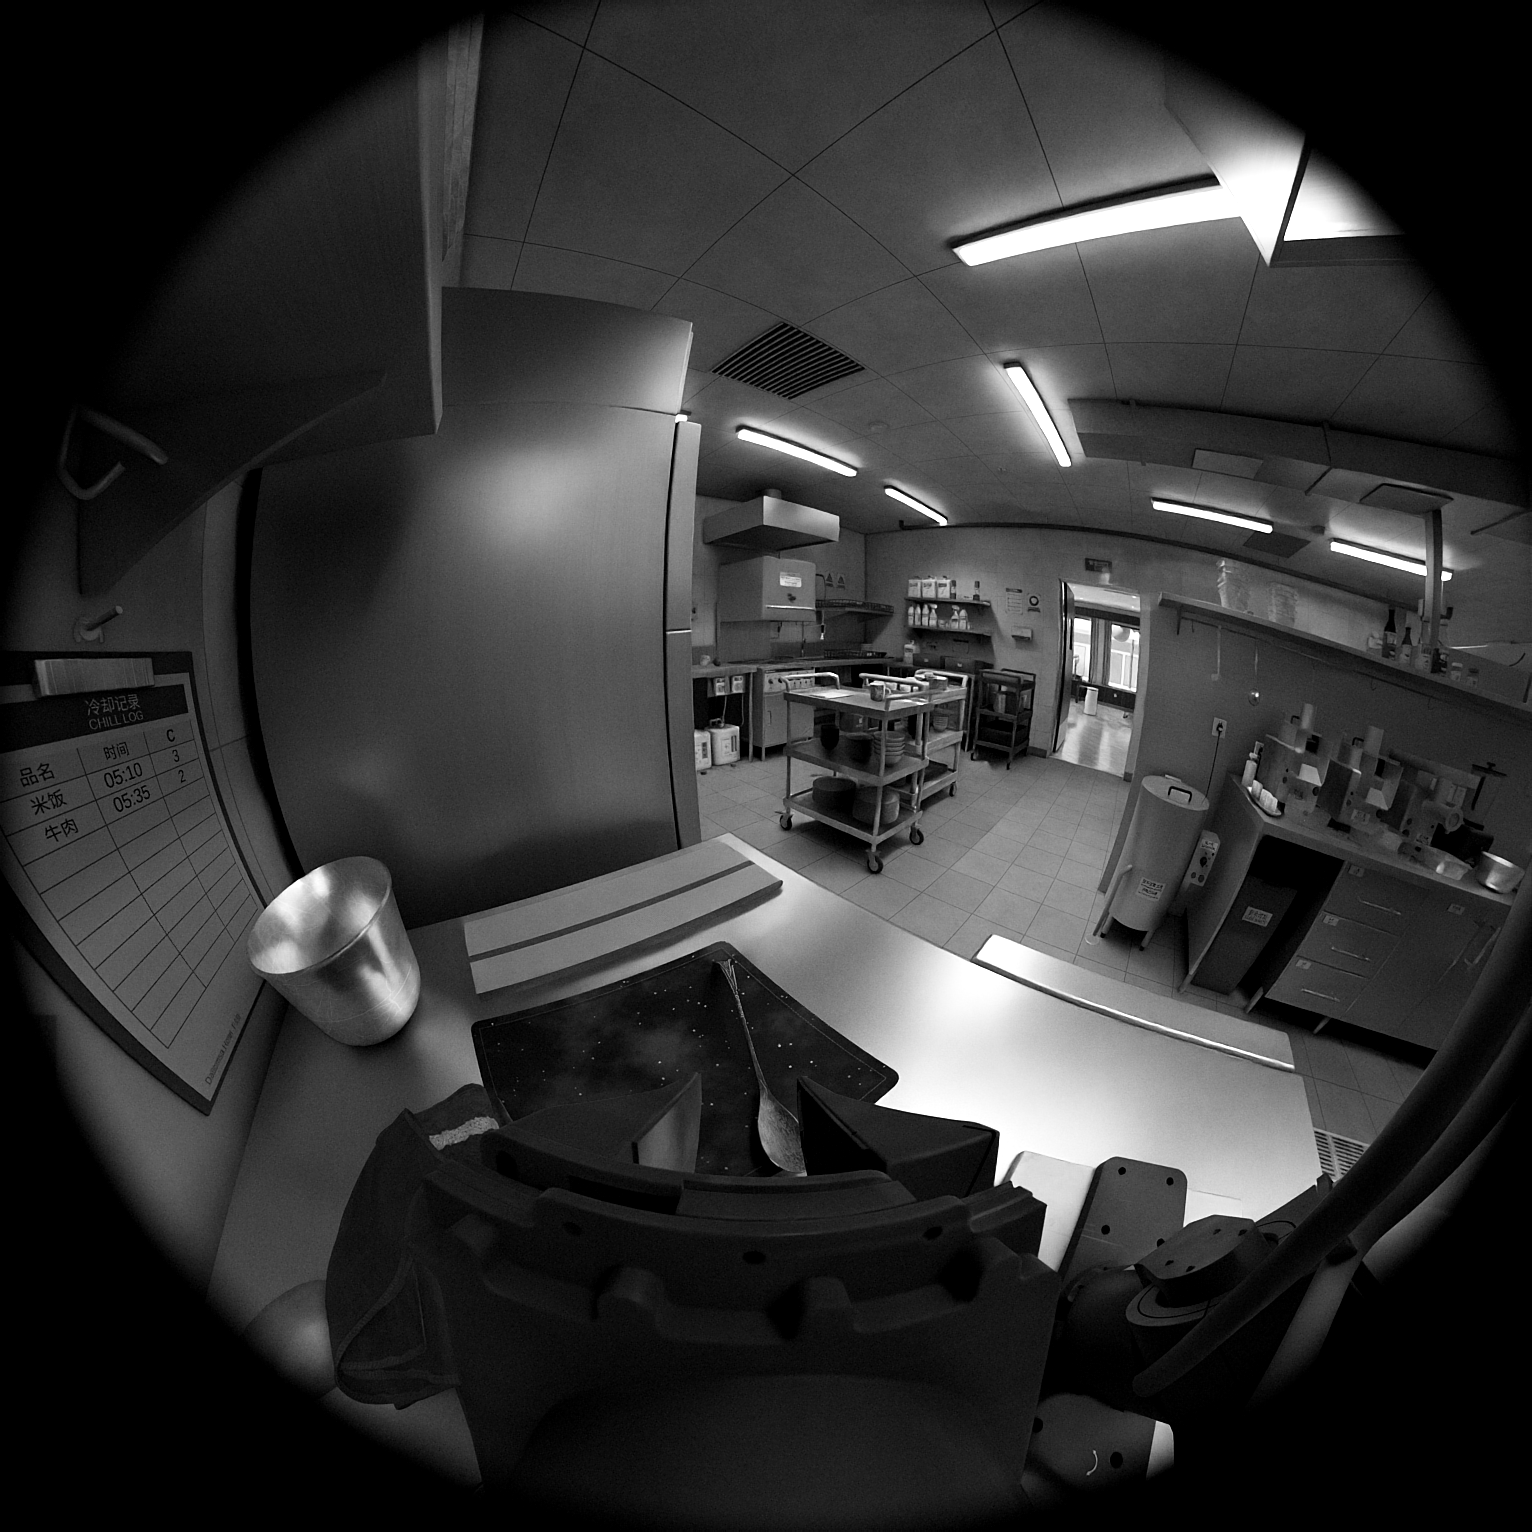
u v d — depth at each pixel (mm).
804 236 400
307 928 121
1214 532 1481
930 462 2455
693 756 592
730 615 3834
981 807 2897
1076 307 406
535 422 287
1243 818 751
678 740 569
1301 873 487
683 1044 230
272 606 113
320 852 205
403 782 301
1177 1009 171
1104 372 685
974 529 4076
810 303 786
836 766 2160
